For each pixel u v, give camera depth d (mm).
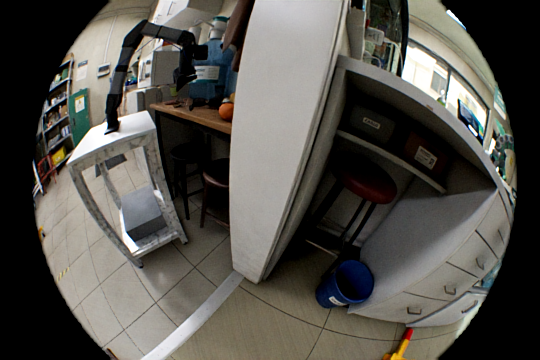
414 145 347
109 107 276
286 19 146
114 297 273
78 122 710
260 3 139
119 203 615
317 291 650
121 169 1096
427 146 318
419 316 267
